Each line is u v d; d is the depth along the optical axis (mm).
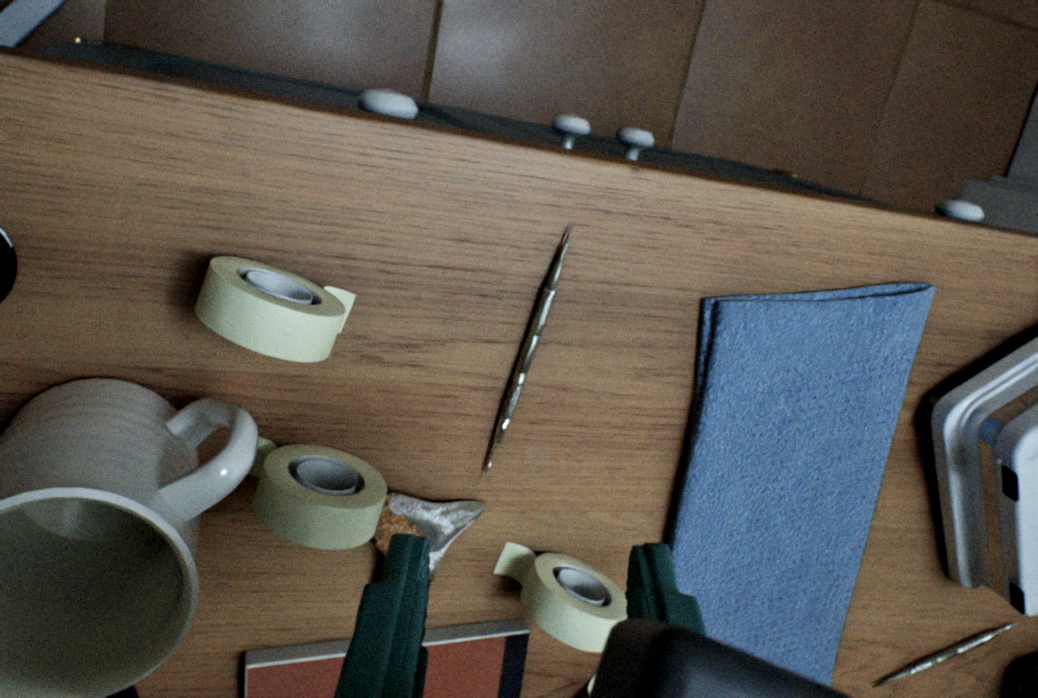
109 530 354
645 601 217
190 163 323
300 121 331
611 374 422
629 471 447
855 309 447
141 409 322
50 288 321
